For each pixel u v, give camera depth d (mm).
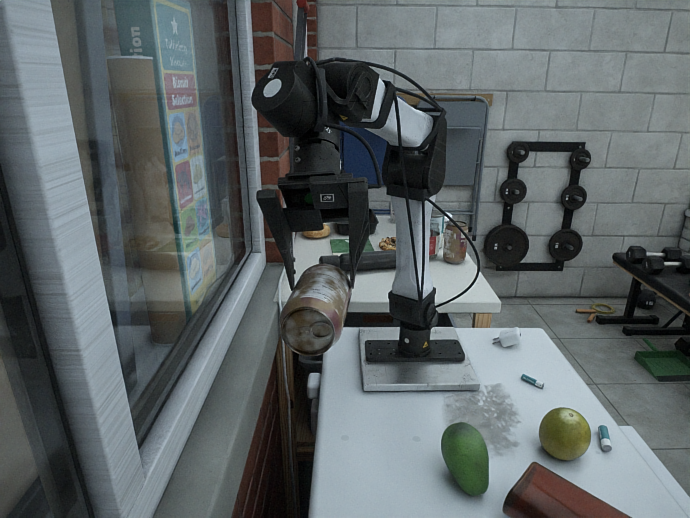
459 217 3043
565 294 3240
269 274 1279
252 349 920
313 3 2526
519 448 736
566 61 2698
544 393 868
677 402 2168
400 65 2712
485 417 804
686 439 1938
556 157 2899
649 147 2873
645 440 1935
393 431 773
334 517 618
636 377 2358
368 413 815
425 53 2688
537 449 734
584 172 2932
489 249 3035
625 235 3083
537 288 3224
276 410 1214
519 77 2732
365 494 653
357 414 813
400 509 630
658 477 702
